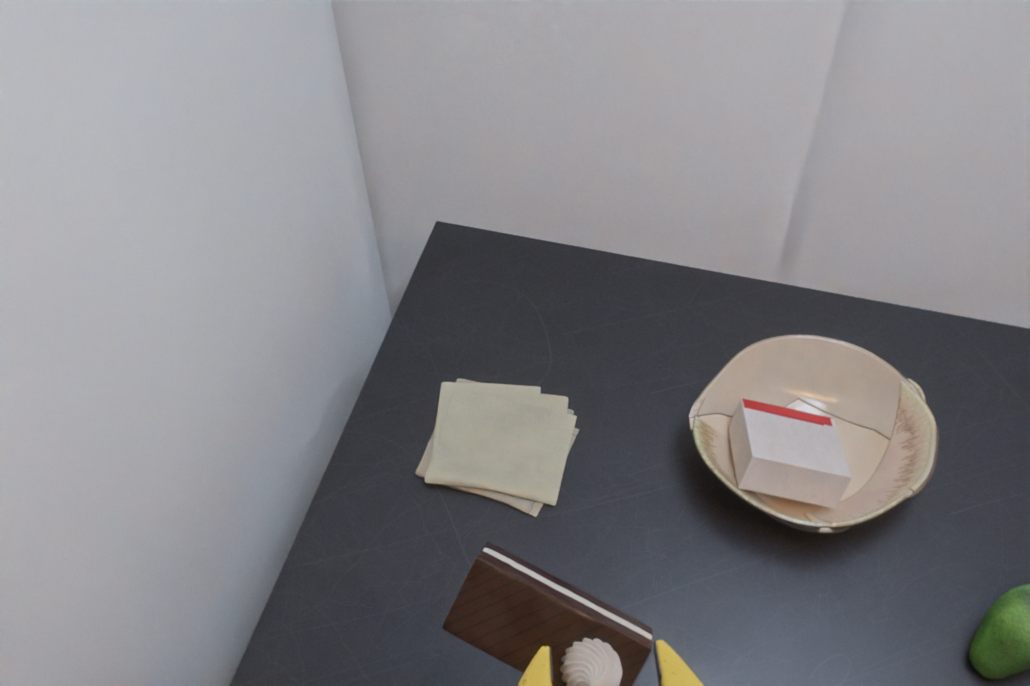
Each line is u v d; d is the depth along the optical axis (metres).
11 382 0.849
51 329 0.884
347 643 0.982
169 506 1.154
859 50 1.178
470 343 1.200
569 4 1.171
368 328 1.662
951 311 1.454
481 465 1.086
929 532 1.042
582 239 1.470
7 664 0.928
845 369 1.116
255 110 1.144
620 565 1.026
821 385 1.126
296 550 1.043
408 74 1.322
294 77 1.218
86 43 0.846
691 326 1.210
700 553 1.033
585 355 1.187
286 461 1.453
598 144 1.322
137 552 1.108
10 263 0.816
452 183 1.457
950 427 1.118
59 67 0.821
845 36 1.169
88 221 0.900
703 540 1.041
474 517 1.062
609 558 1.031
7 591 0.905
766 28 1.122
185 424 1.148
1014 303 1.409
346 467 1.101
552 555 1.034
